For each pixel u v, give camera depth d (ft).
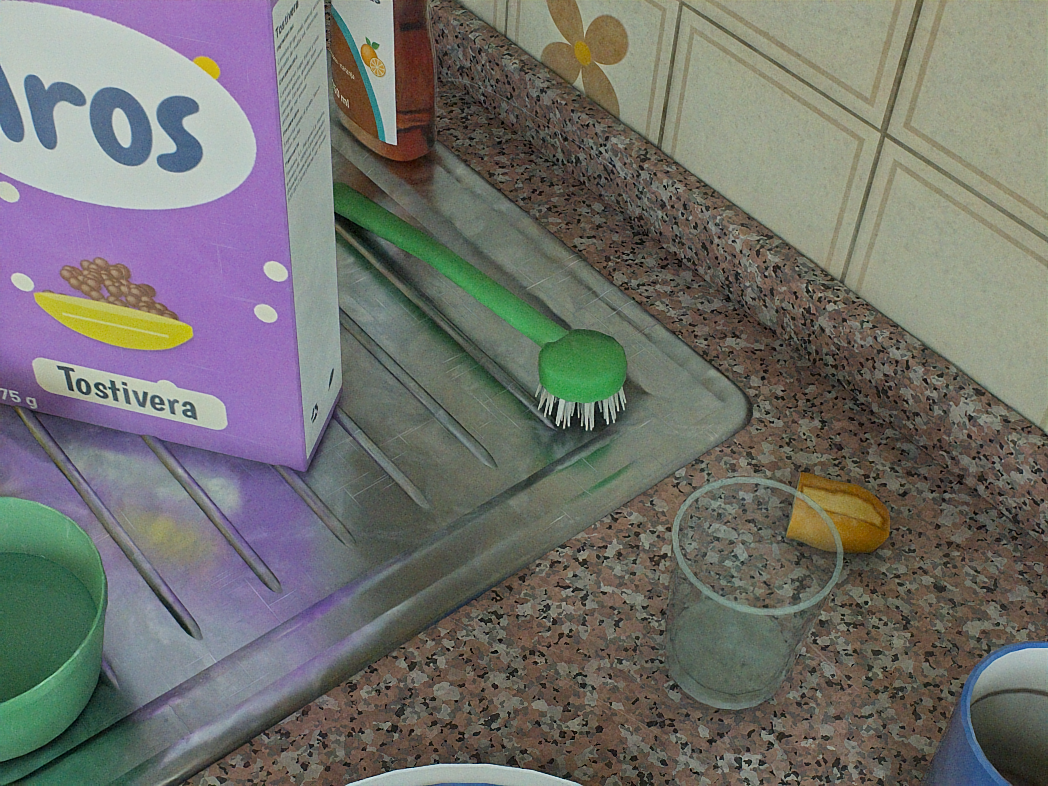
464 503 2.489
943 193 2.393
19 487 2.461
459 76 3.277
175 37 1.922
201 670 2.234
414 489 2.493
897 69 2.354
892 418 2.636
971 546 2.468
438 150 3.119
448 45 3.256
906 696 2.256
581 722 2.194
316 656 2.238
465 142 3.168
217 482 2.492
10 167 2.164
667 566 2.405
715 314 2.832
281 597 2.336
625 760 2.154
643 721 2.201
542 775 2.012
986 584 2.414
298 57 2.008
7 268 2.326
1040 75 2.143
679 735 2.188
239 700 2.178
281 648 2.245
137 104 2.019
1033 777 2.132
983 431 2.468
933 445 2.581
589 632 2.307
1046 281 2.304
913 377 2.545
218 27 1.894
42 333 2.419
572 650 2.282
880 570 2.423
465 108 3.254
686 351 2.736
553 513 2.455
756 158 2.716
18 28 1.974
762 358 2.755
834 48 2.442
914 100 2.355
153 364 2.407
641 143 2.927
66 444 2.532
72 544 2.192
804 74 2.523
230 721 2.147
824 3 2.415
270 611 2.316
